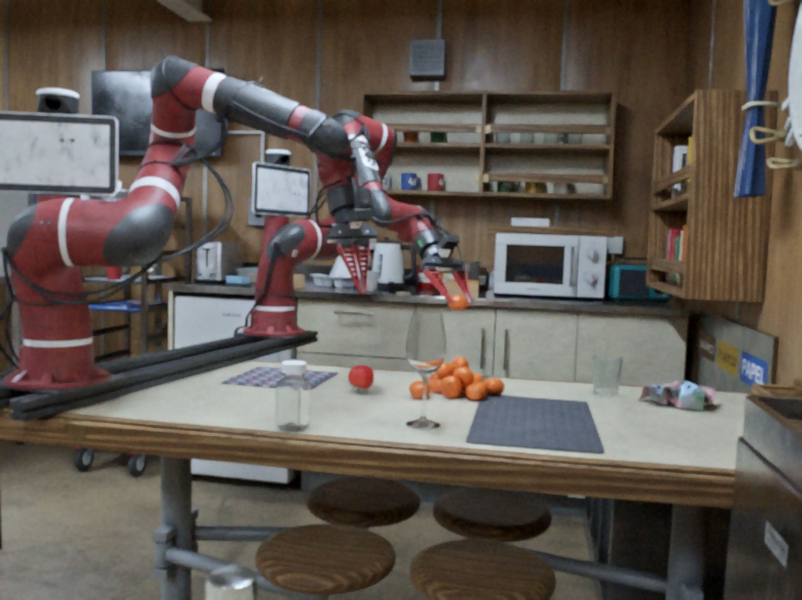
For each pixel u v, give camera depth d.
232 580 0.396
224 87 1.568
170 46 3.660
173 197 1.506
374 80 3.480
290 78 3.556
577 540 2.700
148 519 2.756
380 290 3.161
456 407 1.588
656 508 1.952
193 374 1.836
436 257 1.931
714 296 2.020
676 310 2.731
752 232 1.988
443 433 1.365
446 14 3.393
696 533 1.519
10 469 3.263
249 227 3.656
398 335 2.969
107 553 2.444
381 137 2.243
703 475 1.174
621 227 3.321
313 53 3.525
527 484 1.224
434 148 3.312
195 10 3.435
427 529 2.763
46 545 2.484
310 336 2.479
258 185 2.260
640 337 2.792
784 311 1.831
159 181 1.500
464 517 1.727
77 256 1.372
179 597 1.768
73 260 1.381
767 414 0.868
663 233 2.678
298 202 2.409
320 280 3.289
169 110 1.630
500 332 2.891
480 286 3.319
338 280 3.212
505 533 1.663
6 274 1.416
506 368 2.898
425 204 3.481
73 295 1.397
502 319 2.886
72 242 1.353
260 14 3.560
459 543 1.574
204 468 3.173
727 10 2.527
